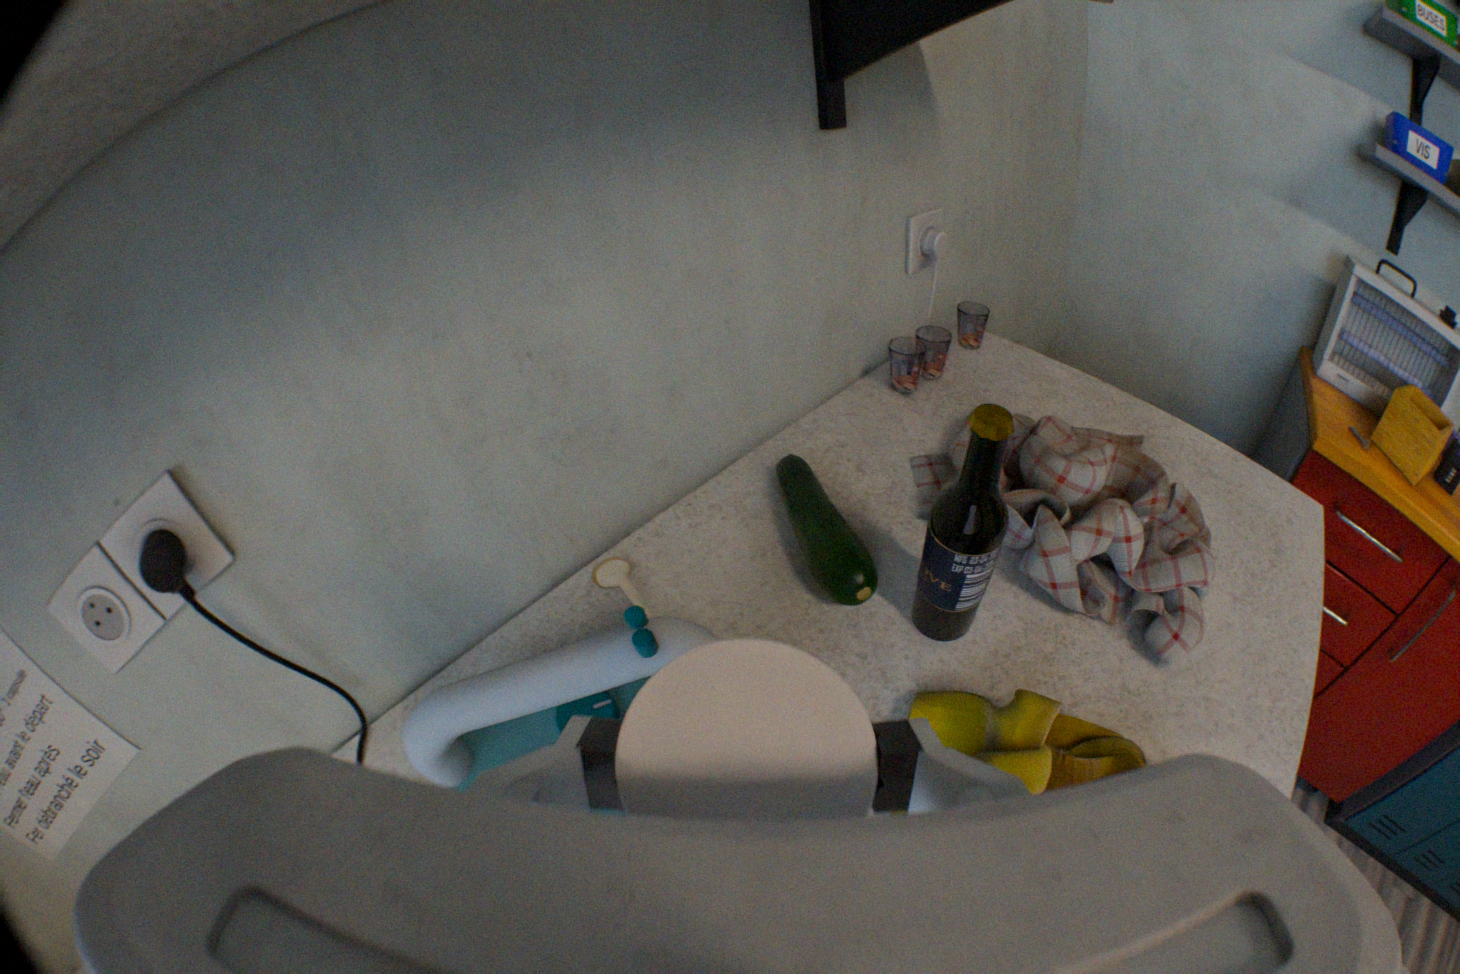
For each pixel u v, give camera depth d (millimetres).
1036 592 426
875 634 418
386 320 280
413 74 203
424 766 250
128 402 155
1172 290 978
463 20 200
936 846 65
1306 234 615
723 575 476
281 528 276
